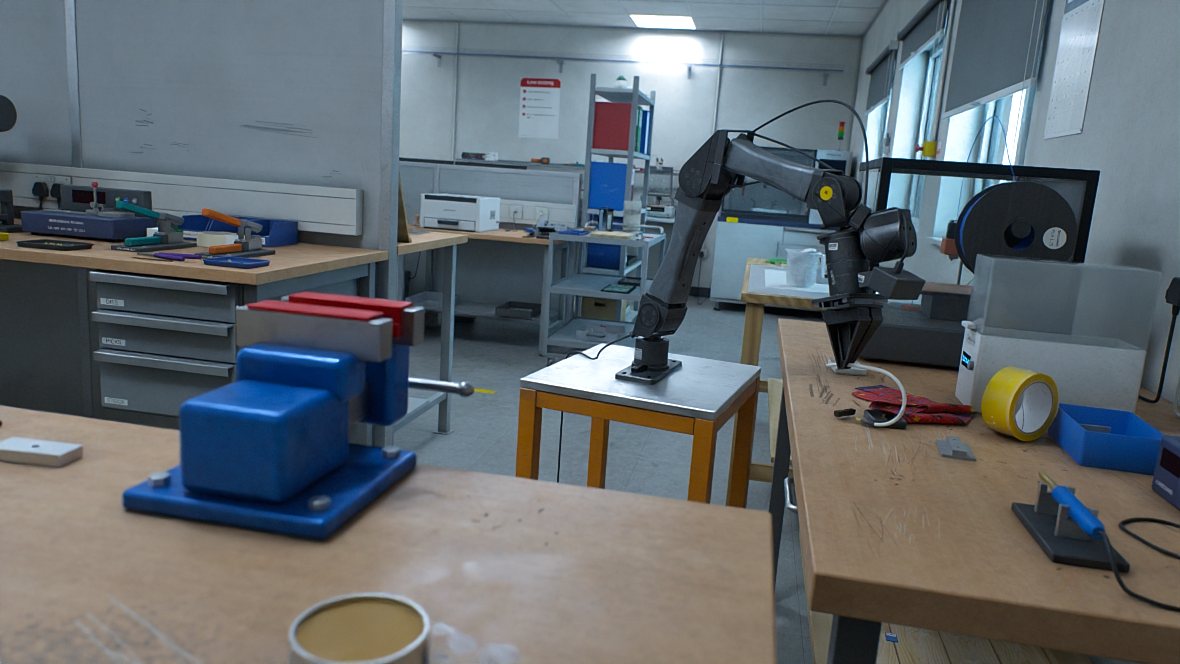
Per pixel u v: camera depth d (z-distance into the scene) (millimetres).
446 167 5737
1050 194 1530
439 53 8472
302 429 559
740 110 8102
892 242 1204
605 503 629
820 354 1780
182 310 2135
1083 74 2176
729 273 7525
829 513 903
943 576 771
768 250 7424
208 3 2759
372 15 2658
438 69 8612
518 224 5710
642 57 8196
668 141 8284
